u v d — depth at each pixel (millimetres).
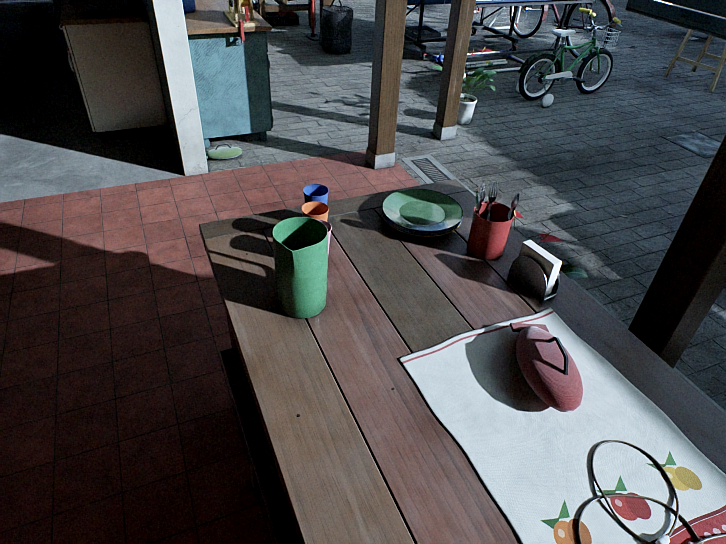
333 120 4175
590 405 1087
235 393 1449
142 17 3295
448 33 3581
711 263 1479
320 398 1068
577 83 4875
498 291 1371
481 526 876
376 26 3069
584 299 1361
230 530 1594
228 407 1950
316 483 922
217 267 1391
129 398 1960
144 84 3536
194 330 2256
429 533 863
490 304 1328
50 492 1660
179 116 3100
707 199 1449
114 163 3419
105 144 3632
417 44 5586
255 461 1288
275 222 1577
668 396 1118
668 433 1041
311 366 1134
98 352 2131
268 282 1352
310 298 1213
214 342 2207
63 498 1647
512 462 973
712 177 1423
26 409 1899
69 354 2115
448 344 1206
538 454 989
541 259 1325
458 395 1091
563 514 898
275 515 1185
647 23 7630
